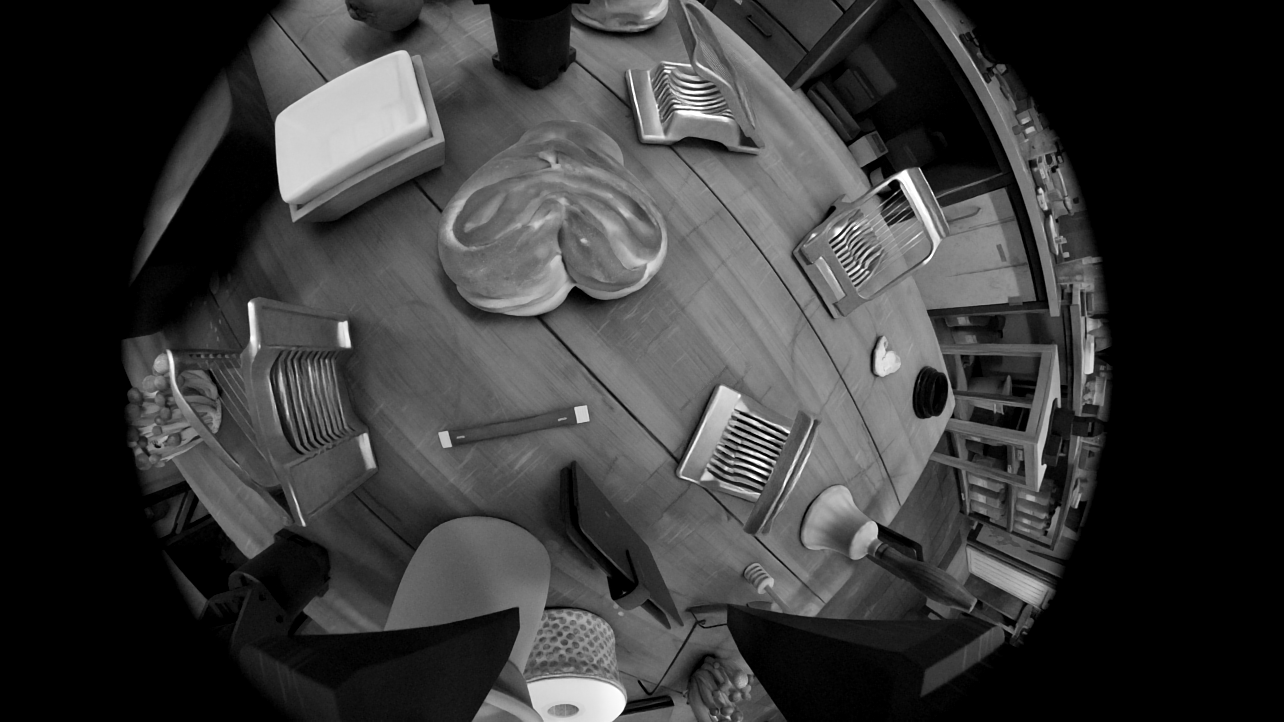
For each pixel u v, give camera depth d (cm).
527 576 14.8
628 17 17.1
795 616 6.2
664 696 23.4
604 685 14.2
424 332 17.7
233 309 14.0
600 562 12.4
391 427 17.5
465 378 18.4
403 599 10.6
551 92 18.3
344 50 14.1
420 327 17.7
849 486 26.0
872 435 26.3
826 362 24.1
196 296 12.8
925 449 29.4
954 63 35.4
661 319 20.8
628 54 19.2
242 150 9.4
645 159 20.0
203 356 8.6
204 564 49.0
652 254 16.6
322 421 12.8
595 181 15.0
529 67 16.1
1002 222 51.7
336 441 13.3
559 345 19.6
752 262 22.1
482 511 19.0
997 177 45.5
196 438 12.0
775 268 22.6
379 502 17.4
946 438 148.1
